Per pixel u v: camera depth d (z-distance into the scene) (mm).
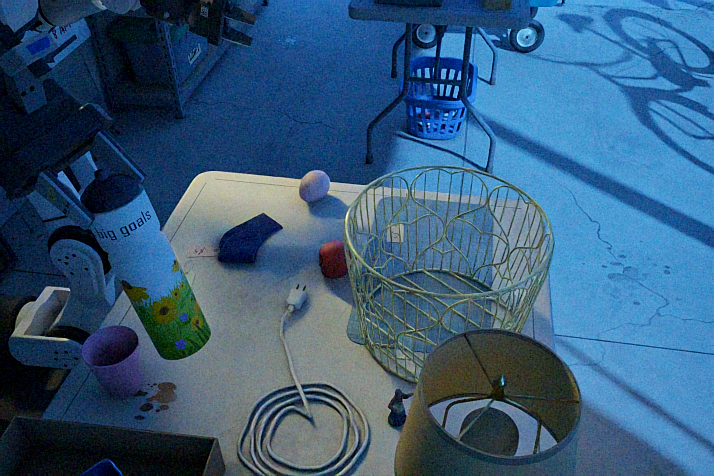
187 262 1228
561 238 2430
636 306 2162
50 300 1737
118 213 621
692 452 1752
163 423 959
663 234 2446
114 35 2981
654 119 3094
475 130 3026
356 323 1106
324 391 995
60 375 1741
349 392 1000
